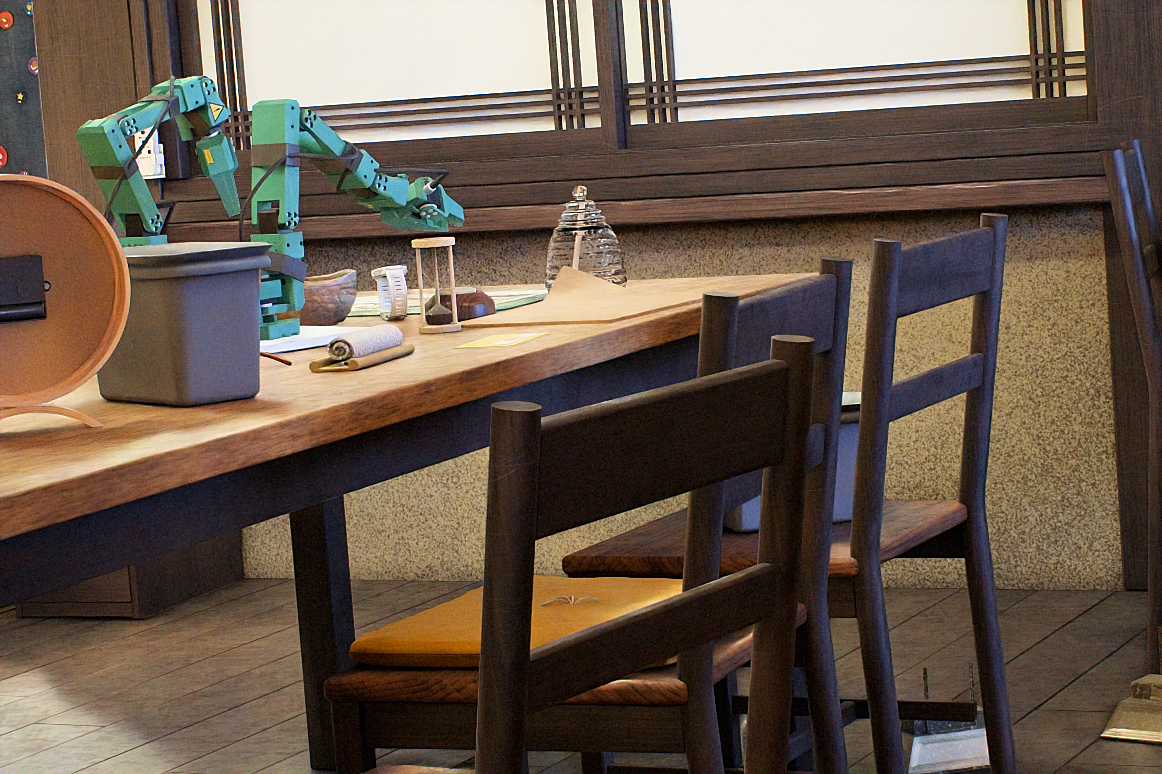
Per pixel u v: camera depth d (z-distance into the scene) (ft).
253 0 18.297
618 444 6.197
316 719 13.201
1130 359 15.876
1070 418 16.089
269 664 15.781
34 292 8.326
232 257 8.700
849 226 16.531
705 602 6.630
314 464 8.738
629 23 17.278
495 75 17.597
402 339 10.516
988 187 15.835
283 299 10.676
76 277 8.416
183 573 17.896
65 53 18.781
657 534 11.200
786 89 16.883
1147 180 14.768
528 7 17.439
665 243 17.061
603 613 9.077
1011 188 15.778
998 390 16.256
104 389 9.061
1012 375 16.208
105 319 8.453
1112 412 15.978
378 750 13.535
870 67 16.581
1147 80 15.640
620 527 17.430
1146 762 12.265
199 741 14.010
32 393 8.372
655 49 17.164
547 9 17.324
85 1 18.661
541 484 5.955
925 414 16.468
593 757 10.917
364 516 18.229
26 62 30.924
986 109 16.291
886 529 10.920
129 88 18.593
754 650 6.981
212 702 14.893
